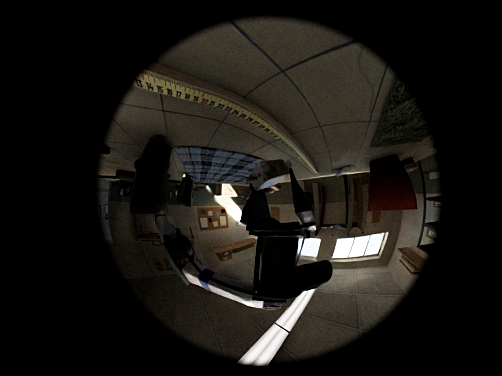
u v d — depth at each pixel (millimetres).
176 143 79
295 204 107
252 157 222
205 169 262
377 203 104
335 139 118
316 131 112
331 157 202
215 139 123
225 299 480
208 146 138
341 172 275
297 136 136
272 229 104
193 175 300
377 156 92
